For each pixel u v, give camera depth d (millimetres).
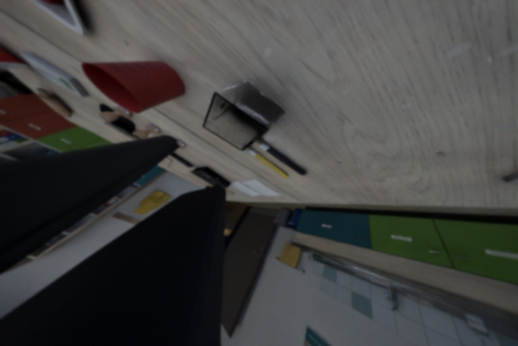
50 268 1608
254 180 478
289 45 133
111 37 196
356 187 295
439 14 92
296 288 1584
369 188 282
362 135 186
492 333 771
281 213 2356
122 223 2077
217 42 153
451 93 121
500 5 82
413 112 143
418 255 900
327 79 146
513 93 109
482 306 644
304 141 235
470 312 807
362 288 1236
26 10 209
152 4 145
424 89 125
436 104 131
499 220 830
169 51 183
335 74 140
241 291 1863
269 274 1939
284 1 111
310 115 189
